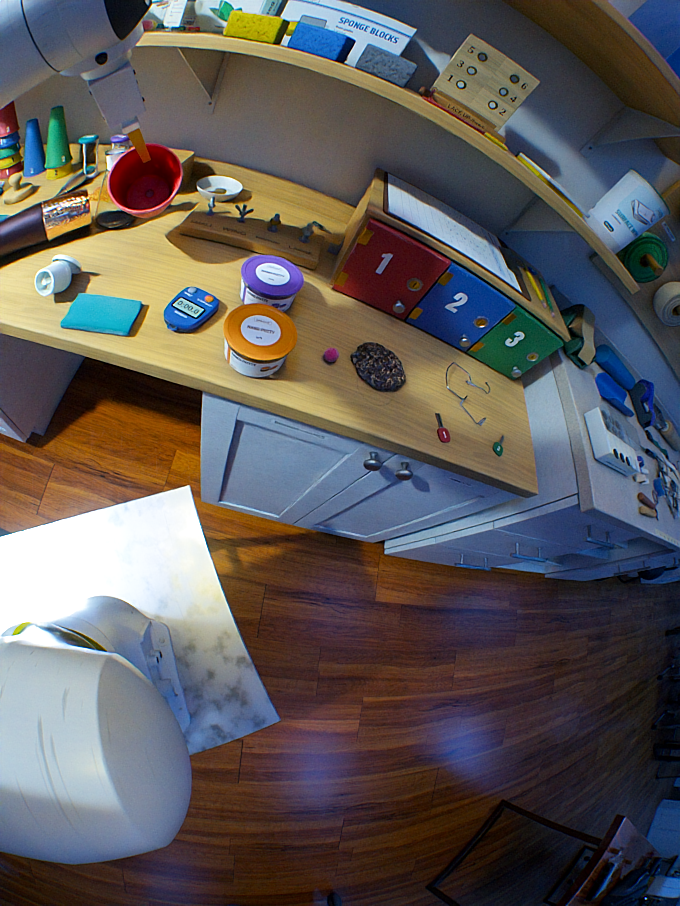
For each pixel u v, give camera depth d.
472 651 1.288
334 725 0.962
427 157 0.482
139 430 1.061
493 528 0.729
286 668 0.987
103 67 0.094
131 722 0.078
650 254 0.464
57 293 0.329
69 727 0.059
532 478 0.585
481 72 0.234
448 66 0.237
